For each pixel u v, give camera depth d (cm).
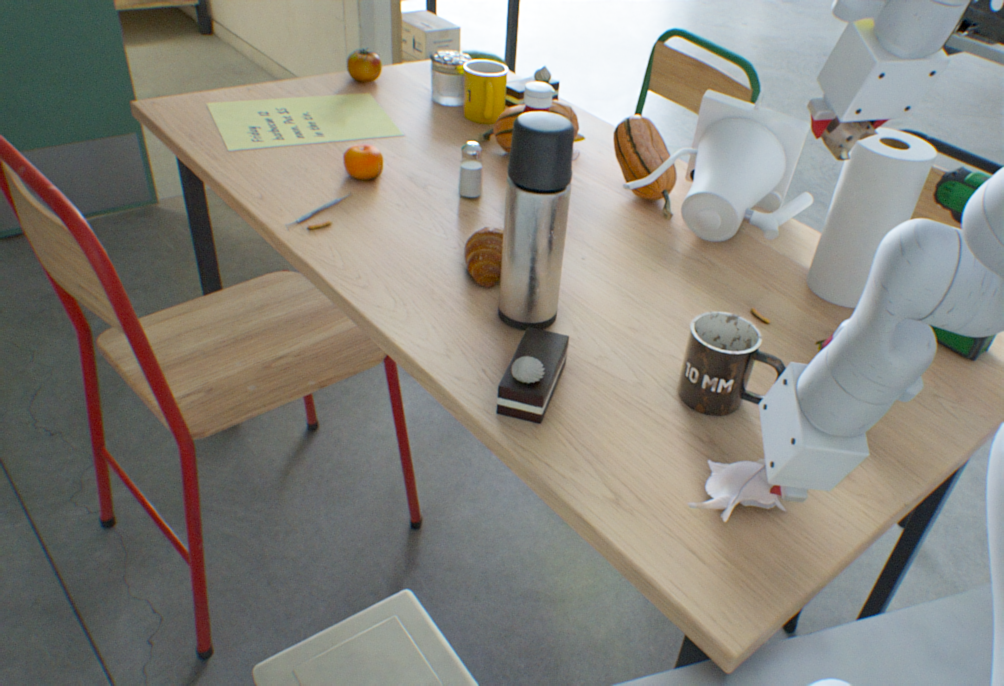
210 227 159.2
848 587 173.0
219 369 134.3
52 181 235.2
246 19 361.5
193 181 152.2
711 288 118.9
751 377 102.9
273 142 138.5
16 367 194.1
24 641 140.9
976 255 50.9
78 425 182.0
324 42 317.2
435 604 157.0
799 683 75.0
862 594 172.0
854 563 178.6
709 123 134.3
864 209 110.9
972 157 148.5
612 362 101.8
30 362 196.1
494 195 133.6
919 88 83.2
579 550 171.8
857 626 80.9
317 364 138.4
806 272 126.3
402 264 113.6
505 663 149.0
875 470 92.0
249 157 133.4
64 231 101.6
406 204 127.4
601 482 85.1
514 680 146.6
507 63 348.6
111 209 250.4
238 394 130.2
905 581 176.3
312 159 135.7
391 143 144.5
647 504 83.5
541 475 84.8
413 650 117.9
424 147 144.9
